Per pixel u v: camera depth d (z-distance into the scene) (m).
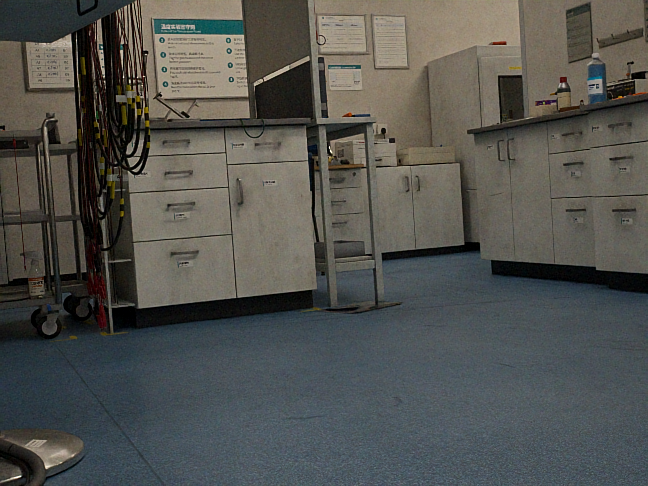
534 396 2.124
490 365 2.529
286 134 4.032
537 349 2.726
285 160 4.033
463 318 3.487
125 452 1.877
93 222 1.888
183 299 3.868
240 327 3.666
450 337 3.057
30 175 6.436
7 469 1.692
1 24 1.745
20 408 2.390
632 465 1.568
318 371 2.613
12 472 1.687
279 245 4.030
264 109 4.843
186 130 3.858
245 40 4.950
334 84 7.319
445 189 7.054
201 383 2.555
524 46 5.657
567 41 5.266
